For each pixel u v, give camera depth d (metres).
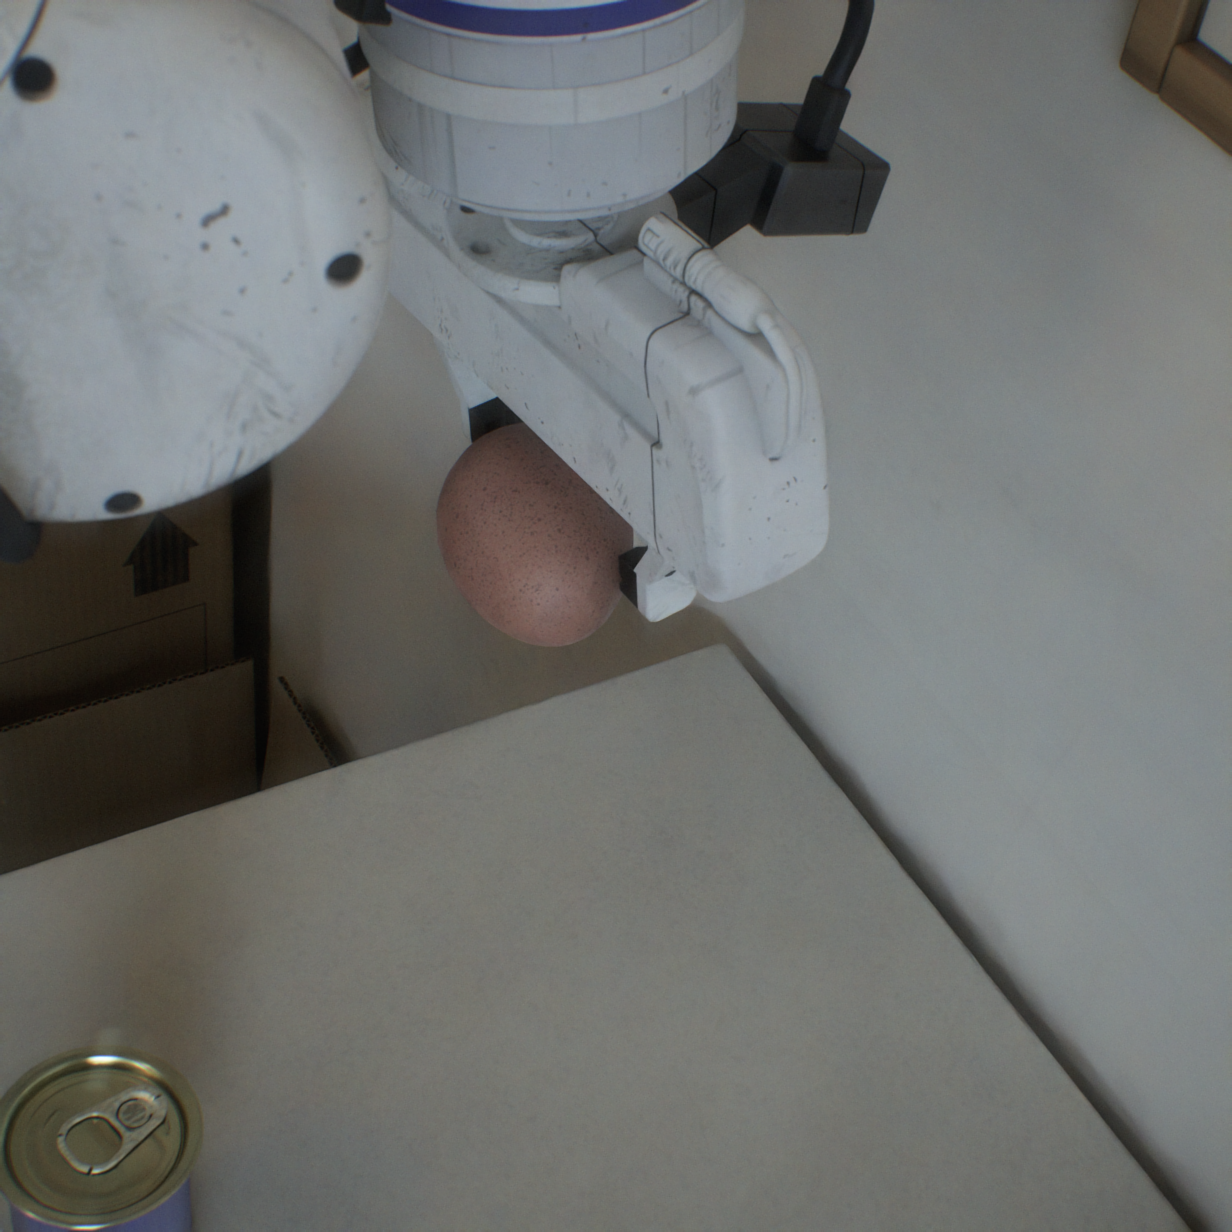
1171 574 0.700
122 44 0.302
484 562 0.630
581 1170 0.743
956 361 0.771
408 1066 0.765
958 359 0.770
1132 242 0.675
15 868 1.528
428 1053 0.770
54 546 1.409
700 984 0.807
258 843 0.830
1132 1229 0.753
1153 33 0.620
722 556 0.552
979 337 0.756
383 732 1.434
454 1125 0.750
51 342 0.330
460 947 0.806
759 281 0.873
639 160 0.525
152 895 0.806
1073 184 0.692
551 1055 0.776
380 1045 0.770
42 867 0.809
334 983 0.787
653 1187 0.742
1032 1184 0.762
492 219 0.585
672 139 0.527
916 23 0.740
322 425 1.378
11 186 0.309
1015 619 0.782
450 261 0.617
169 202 0.318
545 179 0.523
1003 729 0.807
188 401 0.345
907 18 0.743
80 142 0.308
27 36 0.298
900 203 0.775
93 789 1.521
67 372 0.334
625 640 1.072
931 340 0.781
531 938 0.813
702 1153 0.754
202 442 0.351
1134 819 0.752
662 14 0.497
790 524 0.557
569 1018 0.789
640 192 0.532
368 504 1.343
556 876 0.836
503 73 0.501
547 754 0.882
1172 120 0.645
